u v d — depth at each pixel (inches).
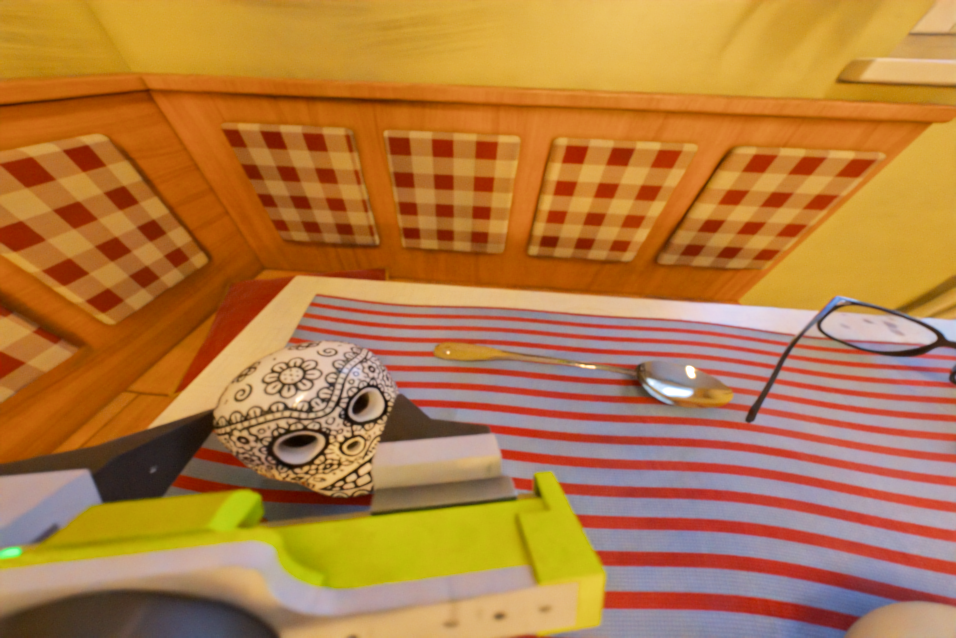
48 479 3.61
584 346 10.01
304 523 3.55
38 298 16.71
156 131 21.39
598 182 22.04
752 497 6.70
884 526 6.34
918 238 25.85
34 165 15.38
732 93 19.31
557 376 9.07
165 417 7.79
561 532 3.18
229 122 21.72
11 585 2.20
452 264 30.48
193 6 18.23
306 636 2.57
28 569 2.30
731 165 20.42
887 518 6.45
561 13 17.17
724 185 21.46
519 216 25.65
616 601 5.36
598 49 18.22
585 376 9.10
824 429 7.98
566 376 9.08
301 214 26.34
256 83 19.23
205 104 20.94
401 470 3.77
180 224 22.96
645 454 7.36
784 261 28.77
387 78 20.21
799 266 29.06
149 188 20.59
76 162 16.88
